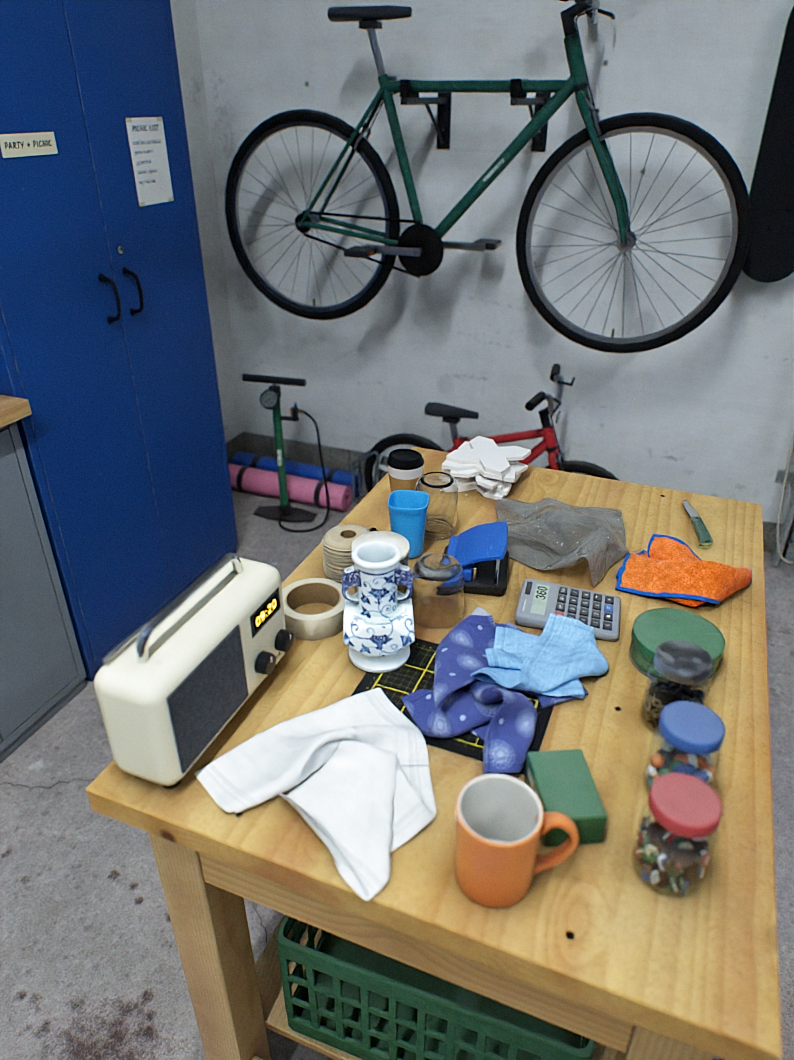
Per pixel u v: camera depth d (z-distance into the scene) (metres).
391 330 3.020
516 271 2.724
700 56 2.226
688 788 0.691
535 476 1.486
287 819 0.780
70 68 1.730
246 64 2.739
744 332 2.534
